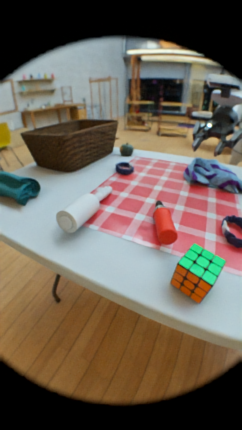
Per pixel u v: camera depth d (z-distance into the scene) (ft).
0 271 3.631
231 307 0.731
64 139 1.703
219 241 1.080
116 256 1.000
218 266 0.714
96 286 0.878
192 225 1.216
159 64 24.994
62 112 18.193
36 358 2.305
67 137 1.708
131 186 1.722
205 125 1.406
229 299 0.764
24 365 2.180
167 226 0.954
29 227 1.222
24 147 13.104
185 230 1.173
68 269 0.936
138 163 2.267
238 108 1.277
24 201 1.456
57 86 16.233
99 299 3.171
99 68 21.098
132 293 0.814
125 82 28.657
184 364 2.253
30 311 2.938
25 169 2.207
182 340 2.548
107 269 0.928
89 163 2.242
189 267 0.717
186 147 11.951
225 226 1.103
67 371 2.195
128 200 1.503
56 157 1.895
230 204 1.438
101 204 1.455
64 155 1.851
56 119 17.761
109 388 2.024
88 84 20.385
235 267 0.910
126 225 1.224
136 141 13.302
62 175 1.985
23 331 2.636
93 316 2.910
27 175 2.029
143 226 1.211
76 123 2.806
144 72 26.839
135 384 2.069
